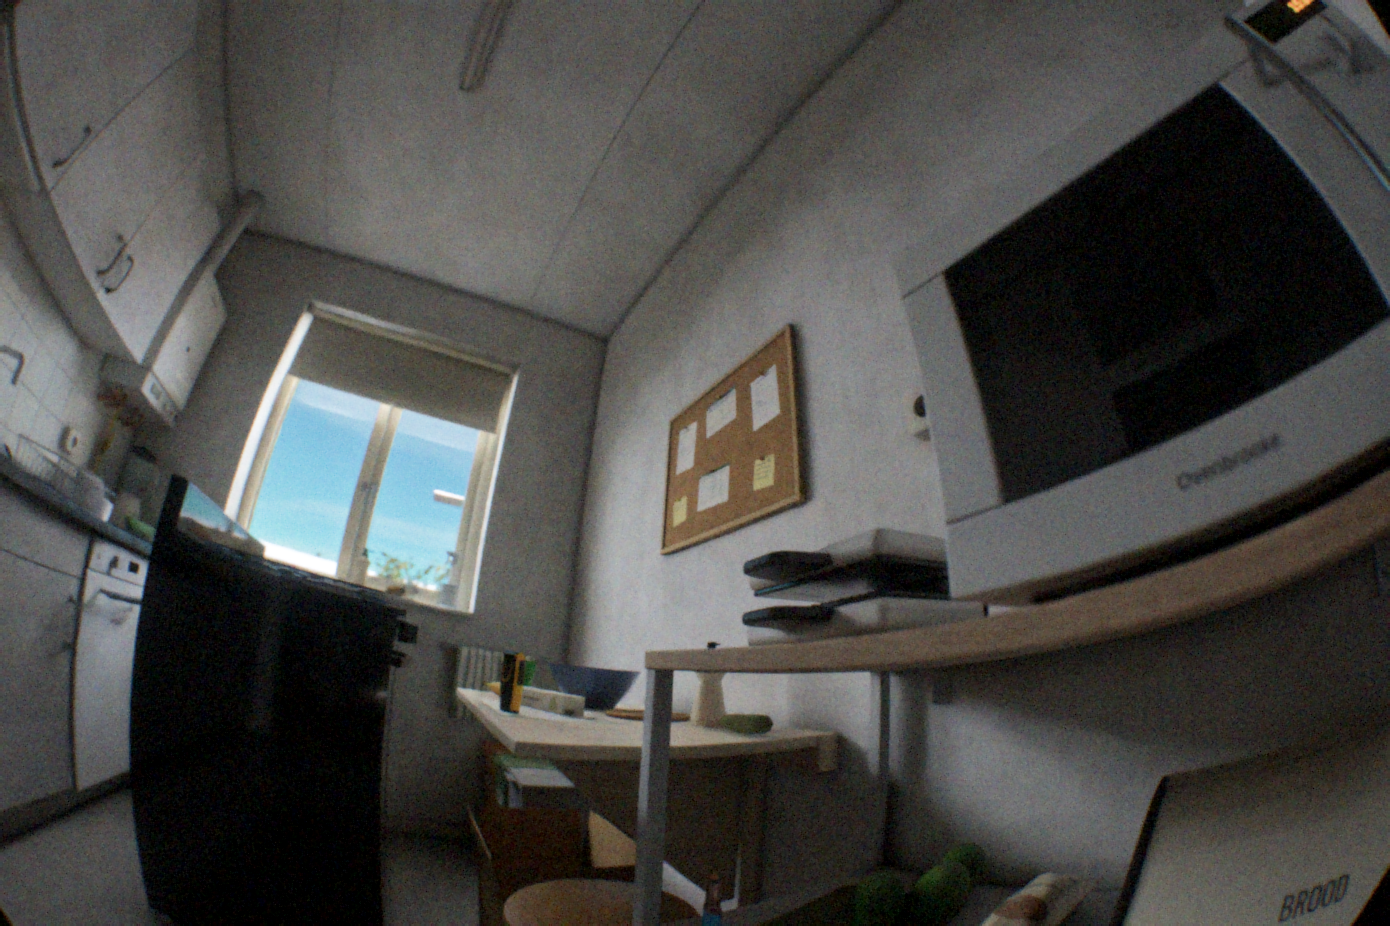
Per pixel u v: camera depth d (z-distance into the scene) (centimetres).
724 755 66.0
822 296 115.8
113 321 78.9
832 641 32.3
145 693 50.9
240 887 44.9
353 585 91.3
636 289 245.4
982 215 29.9
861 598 42.5
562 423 252.0
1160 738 32.6
